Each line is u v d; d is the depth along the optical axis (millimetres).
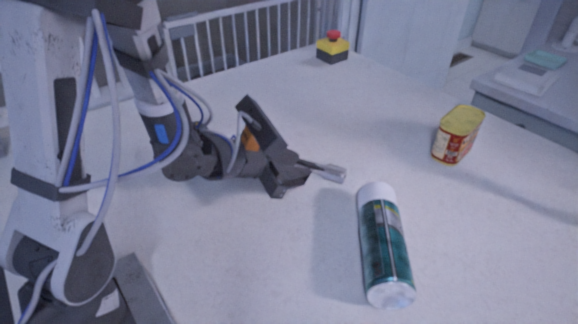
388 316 483
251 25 2562
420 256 556
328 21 1128
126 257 532
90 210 625
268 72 1030
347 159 734
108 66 283
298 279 525
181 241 576
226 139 540
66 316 391
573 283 523
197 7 2601
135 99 446
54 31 290
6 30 290
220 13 1562
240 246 569
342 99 917
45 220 343
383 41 2069
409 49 2222
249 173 566
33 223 352
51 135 312
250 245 570
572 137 844
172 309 489
